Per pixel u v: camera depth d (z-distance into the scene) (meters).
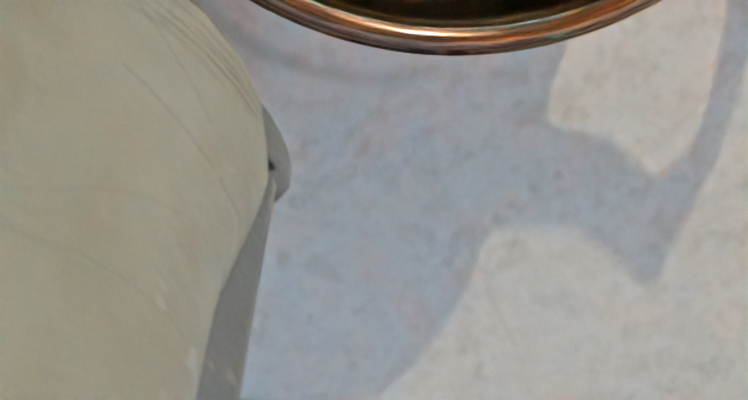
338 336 0.296
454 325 0.297
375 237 0.291
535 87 0.285
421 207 0.290
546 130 0.287
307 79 0.282
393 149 0.287
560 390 0.302
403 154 0.287
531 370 0.300
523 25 0.179
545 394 0.302
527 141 0.288
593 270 0.295
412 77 0.283
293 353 0.296
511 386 0.301
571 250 0.294
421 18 0.181
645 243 0.295
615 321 0.298
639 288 0.297
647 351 0.301
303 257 0.291
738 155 0.291
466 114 0.286
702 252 0.296
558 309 0.297
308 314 0.294
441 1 0.222
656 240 0.294
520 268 0.294
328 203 0.289
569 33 0.179
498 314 0.297
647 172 0.291
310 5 0.177
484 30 0.179
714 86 0.287
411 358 0.298
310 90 0.283
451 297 0.295
